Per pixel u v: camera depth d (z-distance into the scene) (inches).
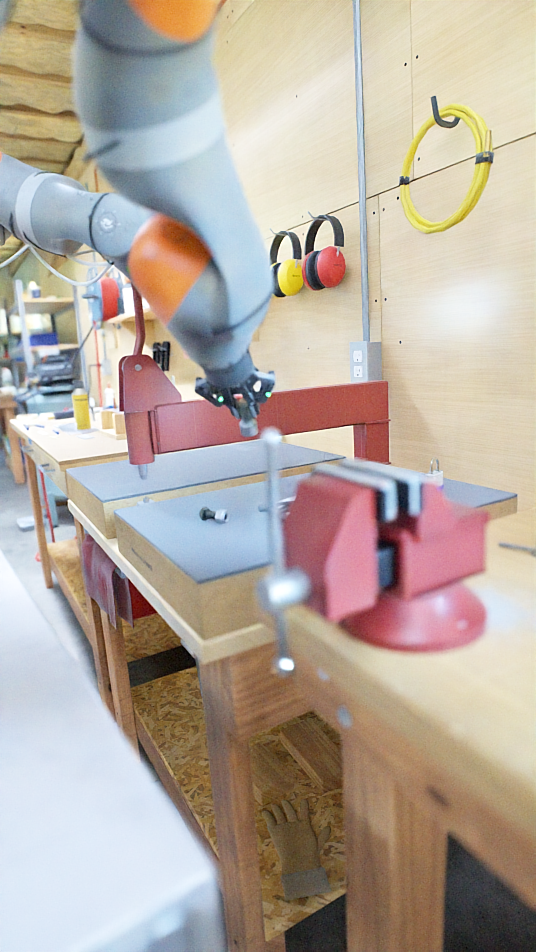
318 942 42.87
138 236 24.80
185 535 35.19
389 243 52.93
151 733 57.27
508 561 26.64
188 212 21.28
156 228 24.45
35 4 80.68
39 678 19.84
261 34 65.51
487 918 43.74
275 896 38.93
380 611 20.16
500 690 16.93
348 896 27.40
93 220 34.53
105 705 70.44
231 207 22.04
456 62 43.17
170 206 21.08
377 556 19.52
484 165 39.05
